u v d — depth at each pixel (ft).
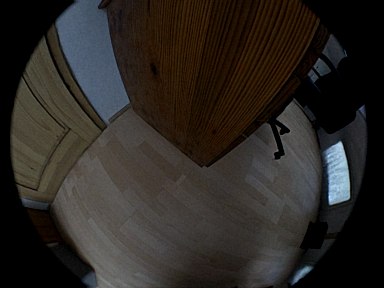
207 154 1.275
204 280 0.603
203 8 0.203
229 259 0.920
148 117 1.781
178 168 1.757
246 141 2.209
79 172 1.323
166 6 0.234
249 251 0.979
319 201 1.324
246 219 1.382
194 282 0.567
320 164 2.322
